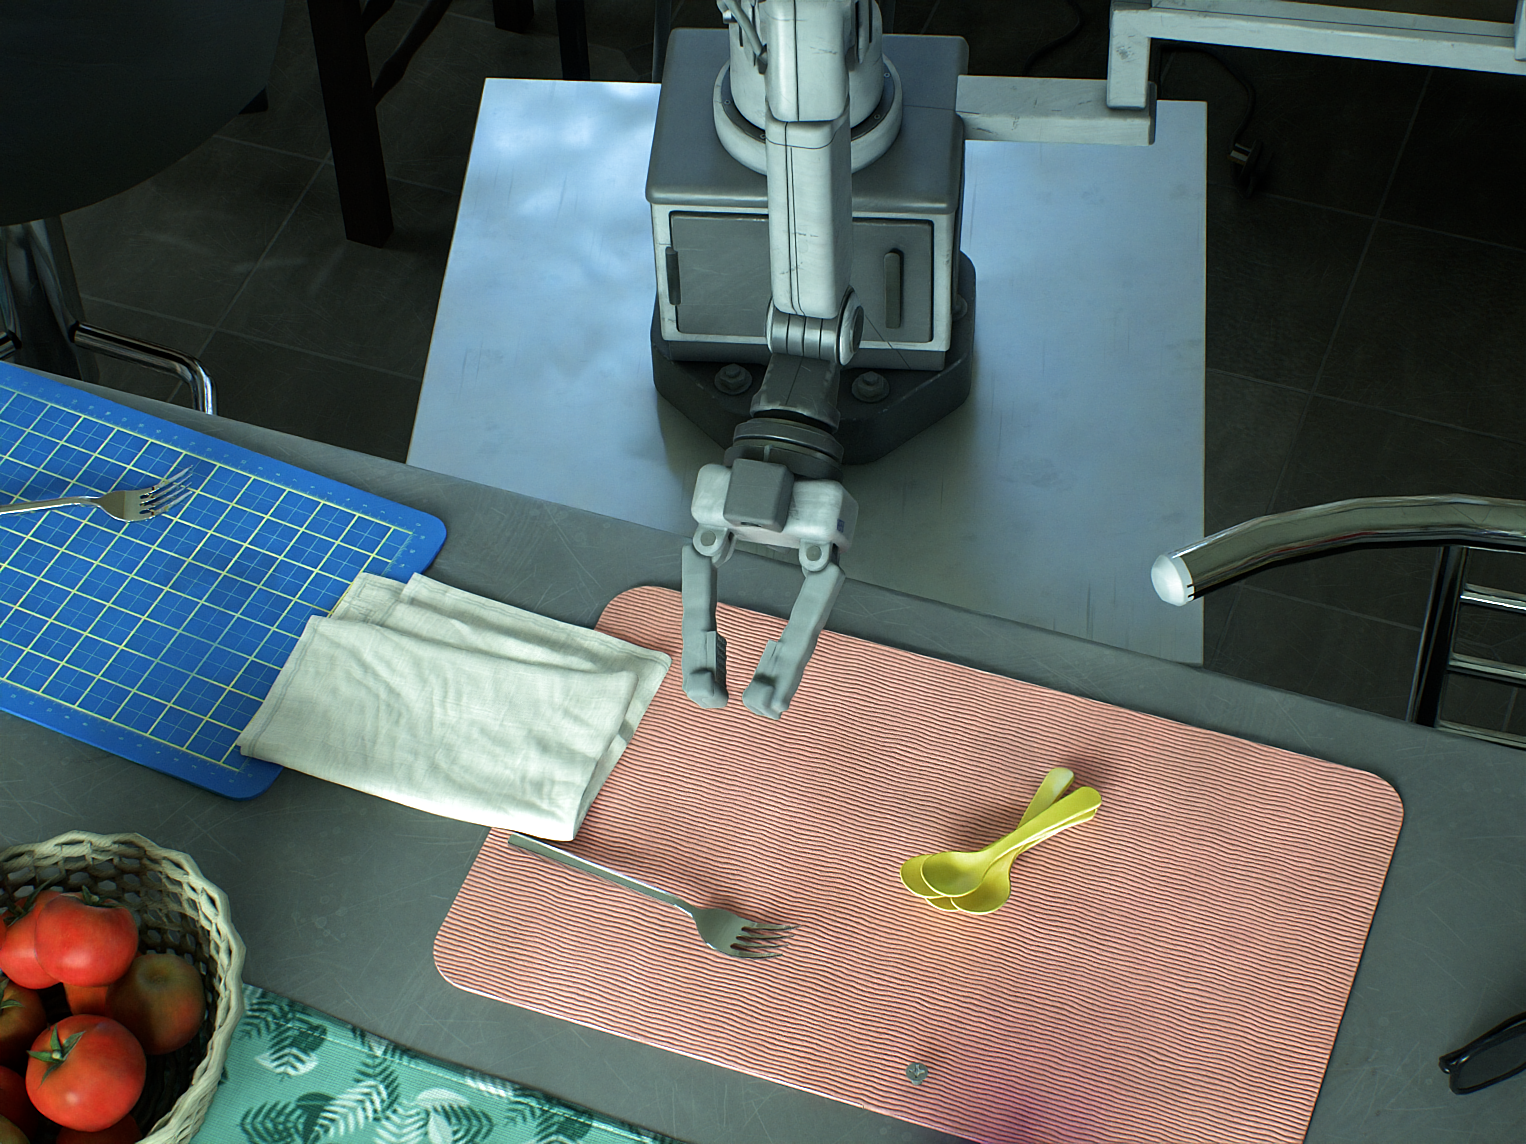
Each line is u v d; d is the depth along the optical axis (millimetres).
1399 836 2035
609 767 2075
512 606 2166
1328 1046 1941
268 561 2194
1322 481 3436
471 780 2070
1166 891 2012
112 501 2223
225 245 3700
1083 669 2122
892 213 2316
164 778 2091
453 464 2453
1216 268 3631
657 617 2156
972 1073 1937
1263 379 3527
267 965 2002
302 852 2052
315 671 2129
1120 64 2318
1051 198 2608
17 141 2692
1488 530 2159
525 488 2437
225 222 3723
